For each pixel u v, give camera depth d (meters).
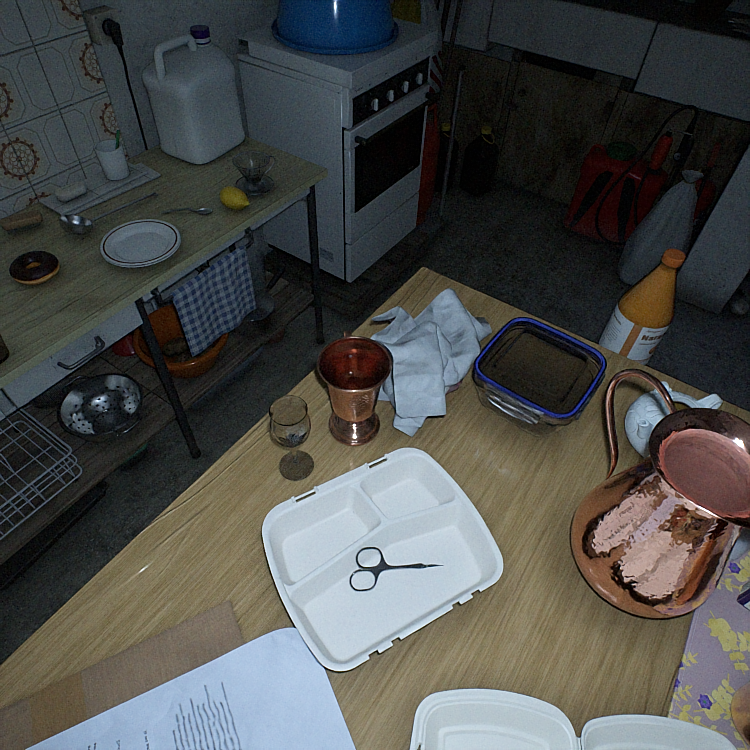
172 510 0.676
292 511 0.639
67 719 0.526
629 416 0.737
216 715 0.530
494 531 0.671
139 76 1.616
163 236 1.397
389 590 0.618
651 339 1.012
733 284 2.299
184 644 0.572
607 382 0.835
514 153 2.927
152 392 1.772
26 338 1.166
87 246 1.380
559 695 0.556
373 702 0.547
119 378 1.663
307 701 0.544
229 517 0.672
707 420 0.508
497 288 2.489
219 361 1.854
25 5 1.296
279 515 0.633
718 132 2.340
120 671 0.554
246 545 0.649
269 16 1.906
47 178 1.523
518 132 2.844
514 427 0.774
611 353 0.876
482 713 0.530
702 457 0.541
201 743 0.516
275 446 0.741
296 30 1.709
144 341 1.787
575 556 0.601
